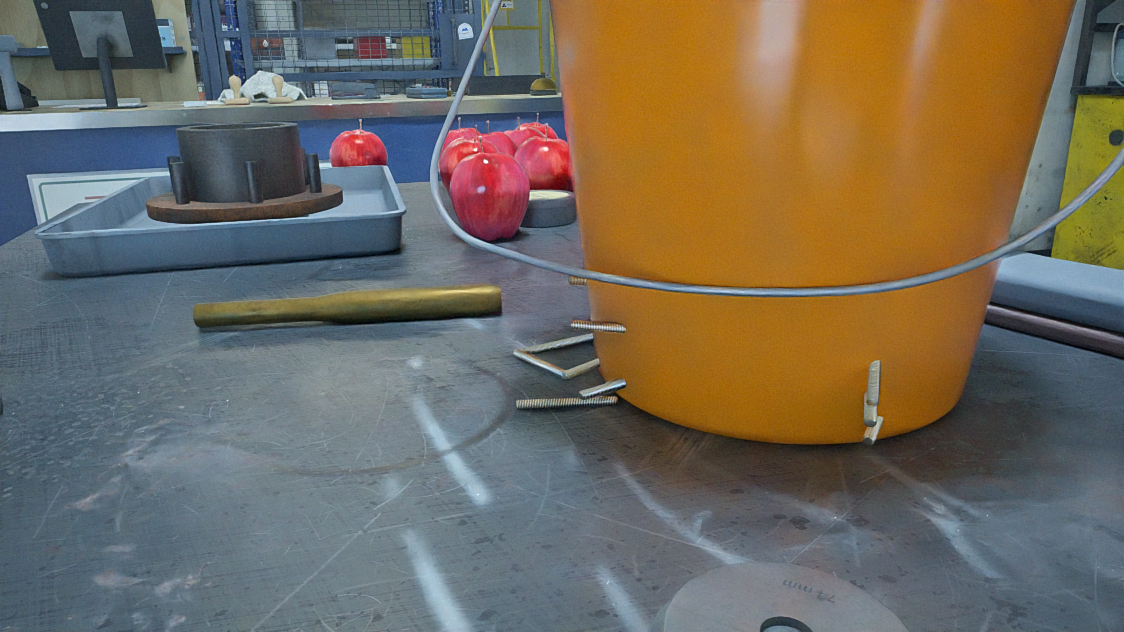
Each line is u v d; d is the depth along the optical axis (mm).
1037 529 275
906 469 318
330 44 3669
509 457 335
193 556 270
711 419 342
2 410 390
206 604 245
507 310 542
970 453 329
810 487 306
